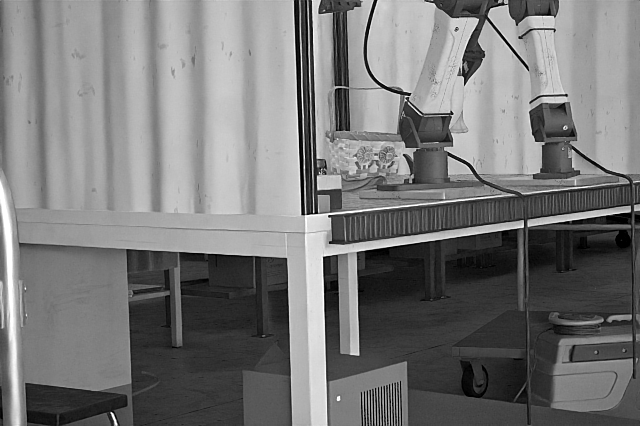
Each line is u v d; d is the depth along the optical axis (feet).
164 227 6.805
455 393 14.867
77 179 7.182
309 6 6.139
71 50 7.130
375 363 9.171
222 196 6.420
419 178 7.497
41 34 7.288
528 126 10.598
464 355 14.256
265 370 9.020
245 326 20.524
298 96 6.128
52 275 11.860
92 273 12.240
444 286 23.287
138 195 6.853
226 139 6.388
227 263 20.749
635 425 9.852
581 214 8.340
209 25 6.382
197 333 19.938
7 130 7.554
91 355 12.250
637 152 9.972
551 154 8.620
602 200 8.302
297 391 6.306
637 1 9.893
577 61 10.290
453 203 6.949
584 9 10.201
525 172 10.634
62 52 7.175
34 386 10.862
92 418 12.274
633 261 8.426
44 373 11.808
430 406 10.734
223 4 6.338
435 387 15.245
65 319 11.991
